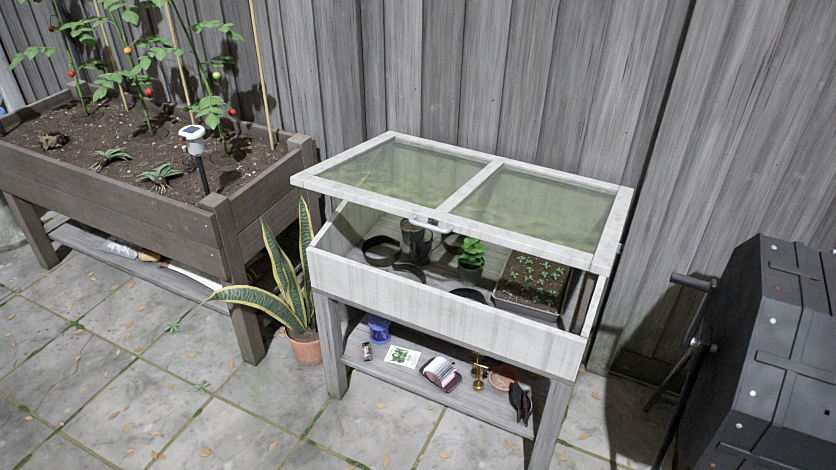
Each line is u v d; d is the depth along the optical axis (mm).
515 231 1349
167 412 2037
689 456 1338
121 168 2050
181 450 1913
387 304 1641
